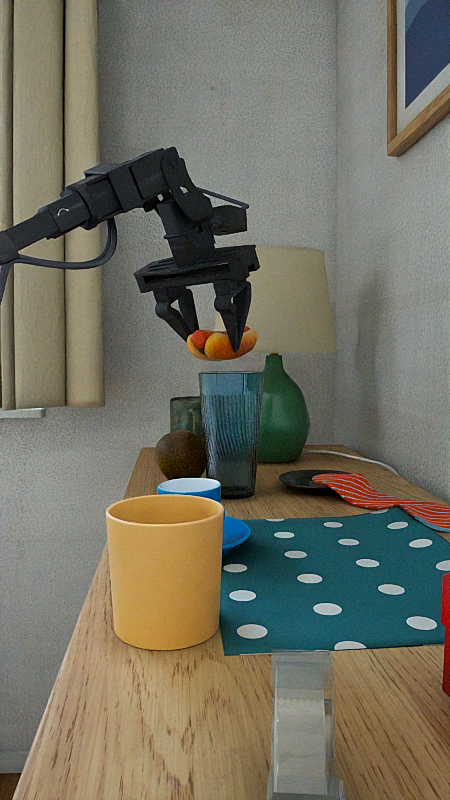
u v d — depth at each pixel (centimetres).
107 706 31.1
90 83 108.4
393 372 96.9
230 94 126.8
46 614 133.5
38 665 134.4
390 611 42.5
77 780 25.5
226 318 65.4
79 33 107.9
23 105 106.6
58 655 134.6
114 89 124.9
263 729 29.2
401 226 92.4
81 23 107.5
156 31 124.5
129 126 125.8
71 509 131.9
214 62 125.9
